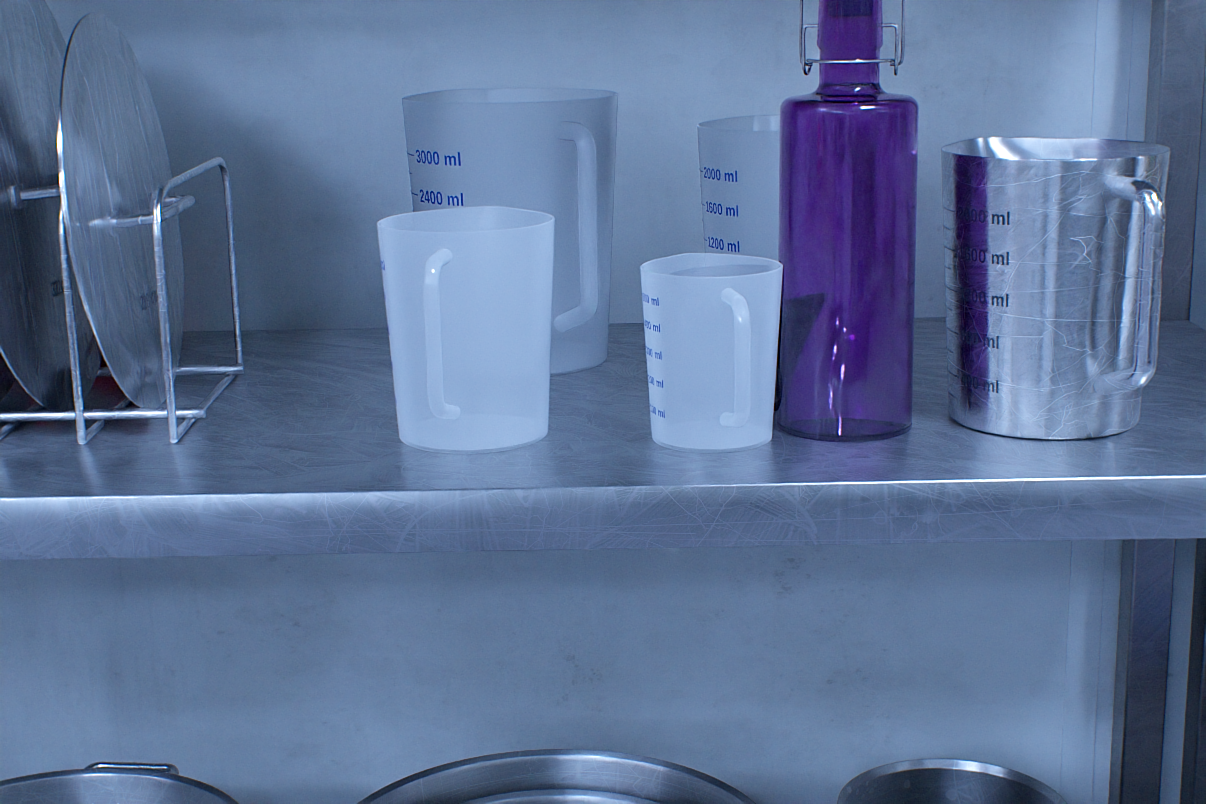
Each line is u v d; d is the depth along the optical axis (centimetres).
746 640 168.4
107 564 166.6
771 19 154.5
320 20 154.6
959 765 162.6
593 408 127.0
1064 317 113.3
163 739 170.8
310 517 108.1
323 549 108.6
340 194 158.2
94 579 166.9
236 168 157.7
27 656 168.8
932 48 155.1
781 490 107.6
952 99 156.2
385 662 168.9
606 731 170.6
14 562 166.5
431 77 155.7
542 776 154.6
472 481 109.2
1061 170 110.6
